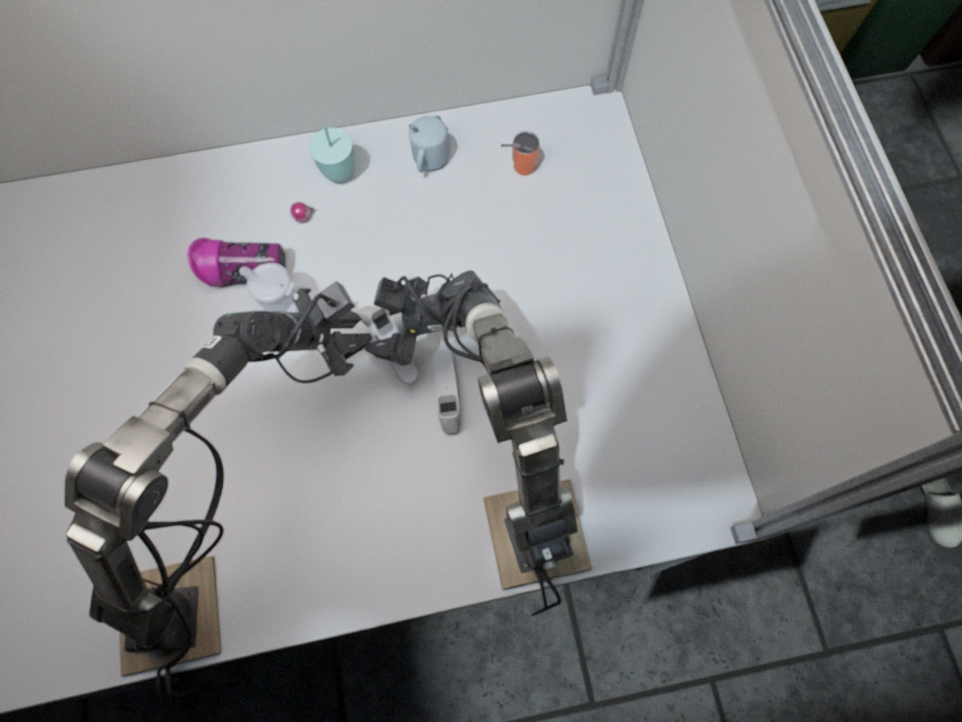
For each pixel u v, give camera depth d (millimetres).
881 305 818
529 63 1465
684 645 2009
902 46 2539
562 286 1401
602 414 1315
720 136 1133
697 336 1368
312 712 1944
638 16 1368
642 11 1353
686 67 1209
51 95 1291
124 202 1453
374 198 1462
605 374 1341
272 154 1495
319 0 1225
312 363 1342
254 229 1435
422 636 2010
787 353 1055
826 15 2306
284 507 1253
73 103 1317
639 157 1502
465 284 1095
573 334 1367
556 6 1344
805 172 917
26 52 1201
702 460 1288
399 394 1324
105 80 1285
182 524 963
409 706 1951
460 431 1301
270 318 1027
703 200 1244
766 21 940
